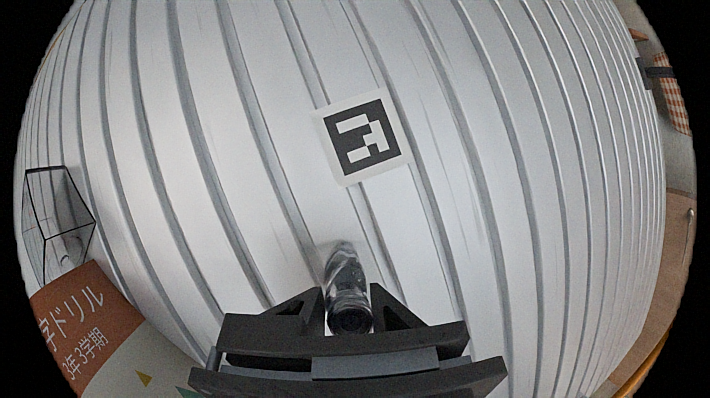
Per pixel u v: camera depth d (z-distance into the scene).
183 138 0.160
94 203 0.159
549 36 0.181
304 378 0.076
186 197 0.165
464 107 0.179
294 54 0.163
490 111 0.182
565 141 0.194
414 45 0.170
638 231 0.232
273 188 0.172
